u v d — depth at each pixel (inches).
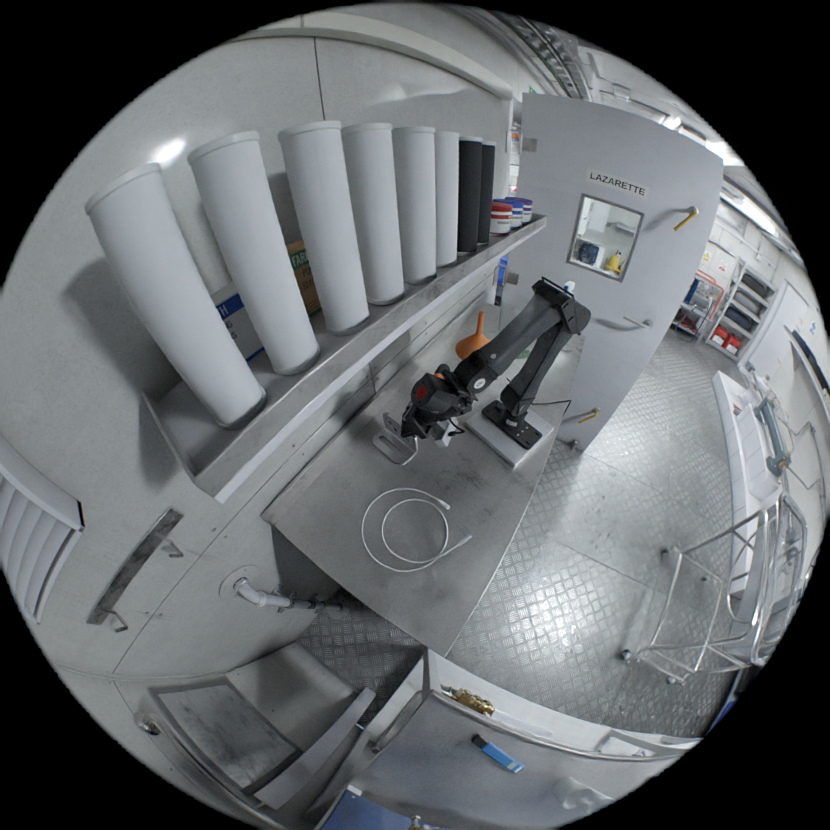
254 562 25.69
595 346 47.81
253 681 28.18
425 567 22.53
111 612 10.66
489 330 43.77
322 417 26.39
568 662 38.59
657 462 63.90
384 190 10.51
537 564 52.53
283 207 13.13
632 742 16.45
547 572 51.14
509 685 37.77
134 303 5.33
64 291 5.30
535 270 45.32
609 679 33.96
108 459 10.29
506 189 36.74
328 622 47.88
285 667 35.27
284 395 9.60
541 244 40.89
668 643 34.60
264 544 26.16
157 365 11.49
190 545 17.55
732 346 90.94
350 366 12.13
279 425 9.97
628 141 18.39
